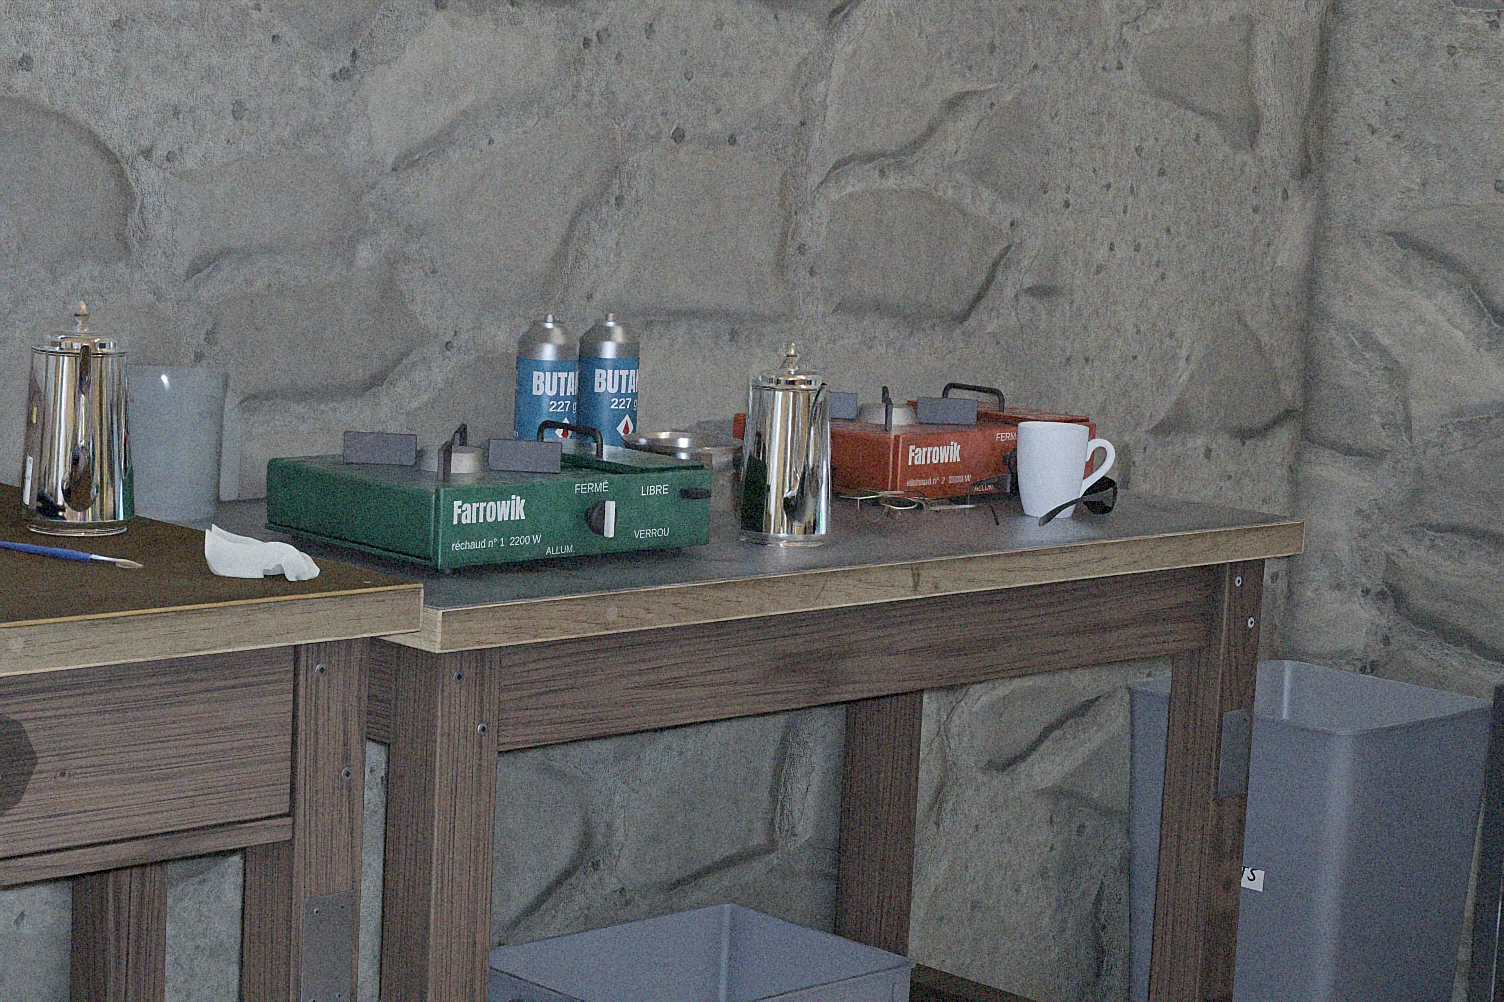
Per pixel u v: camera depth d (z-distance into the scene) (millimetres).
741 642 3049
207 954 3354
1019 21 4067
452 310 3473
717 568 3006
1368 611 4553
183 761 2485
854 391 3941
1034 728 4278
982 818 4225
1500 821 3808
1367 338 4527
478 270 3491
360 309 3384
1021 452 3481
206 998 3361
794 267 3838
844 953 3545
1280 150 4495
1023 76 4086
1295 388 4596
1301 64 4503
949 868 4191
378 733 2866
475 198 3475
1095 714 4367
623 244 3637
